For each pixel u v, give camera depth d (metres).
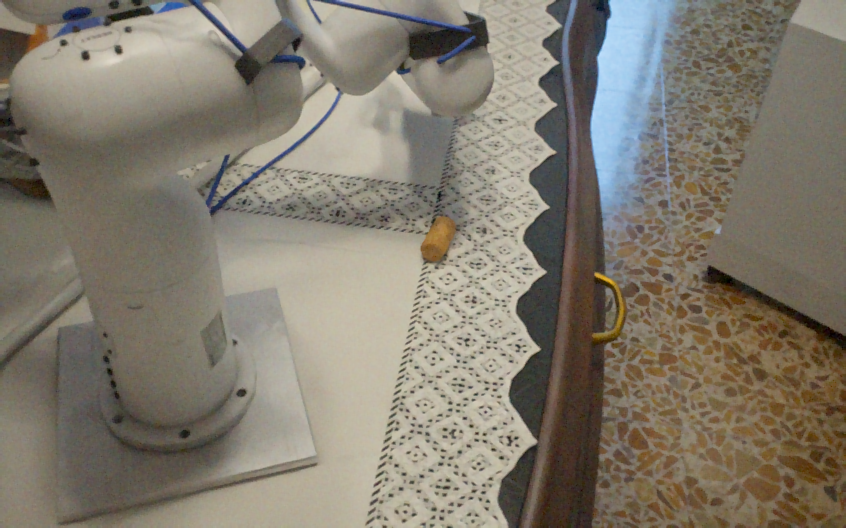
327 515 0.649
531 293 0.829
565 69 1.130
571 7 1.259
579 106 1.104
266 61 0.527
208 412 0.686
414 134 1.014
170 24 0.527
